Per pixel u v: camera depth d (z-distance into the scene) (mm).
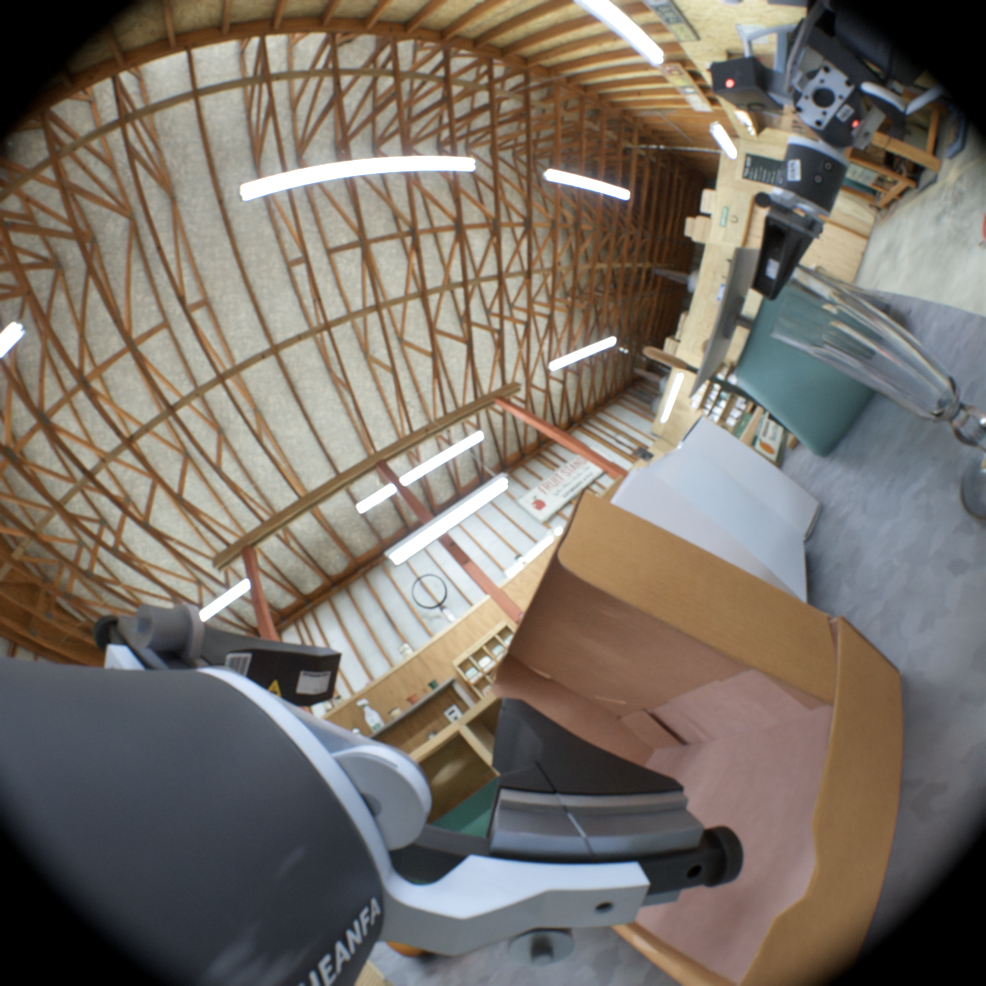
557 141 2424
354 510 4684
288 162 2064
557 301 5597
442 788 386
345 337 3690
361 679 3748
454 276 4320
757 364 335
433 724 1793
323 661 105
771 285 175
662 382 6415
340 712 1811
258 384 3180
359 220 2009
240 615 3778
